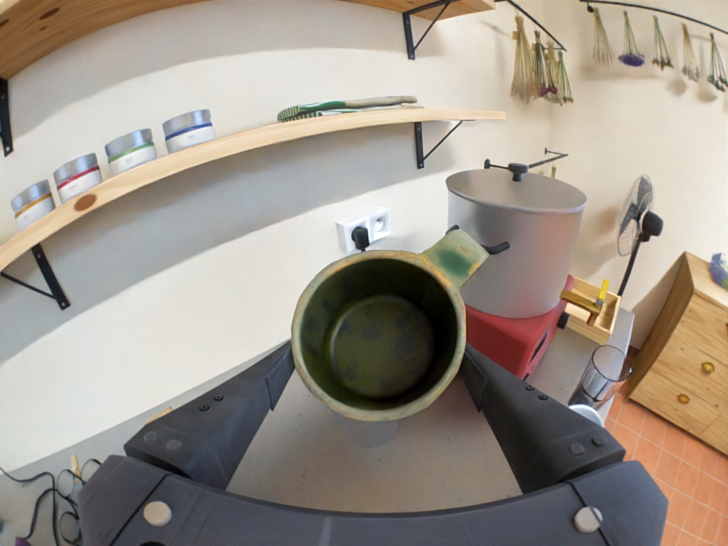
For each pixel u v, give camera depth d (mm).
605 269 1296
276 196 511
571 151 1222
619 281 1229
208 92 355
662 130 690
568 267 341
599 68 825
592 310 322
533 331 341
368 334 189
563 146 1250
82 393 342
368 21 457
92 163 214
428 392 115
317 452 394
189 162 236
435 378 133
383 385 175
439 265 138
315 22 399
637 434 800
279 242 551
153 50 261
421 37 503
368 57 500
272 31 365
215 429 65
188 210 415
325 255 633
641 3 359
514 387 86
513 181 364
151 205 369
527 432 62
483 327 394
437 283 137
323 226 602
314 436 421
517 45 625
